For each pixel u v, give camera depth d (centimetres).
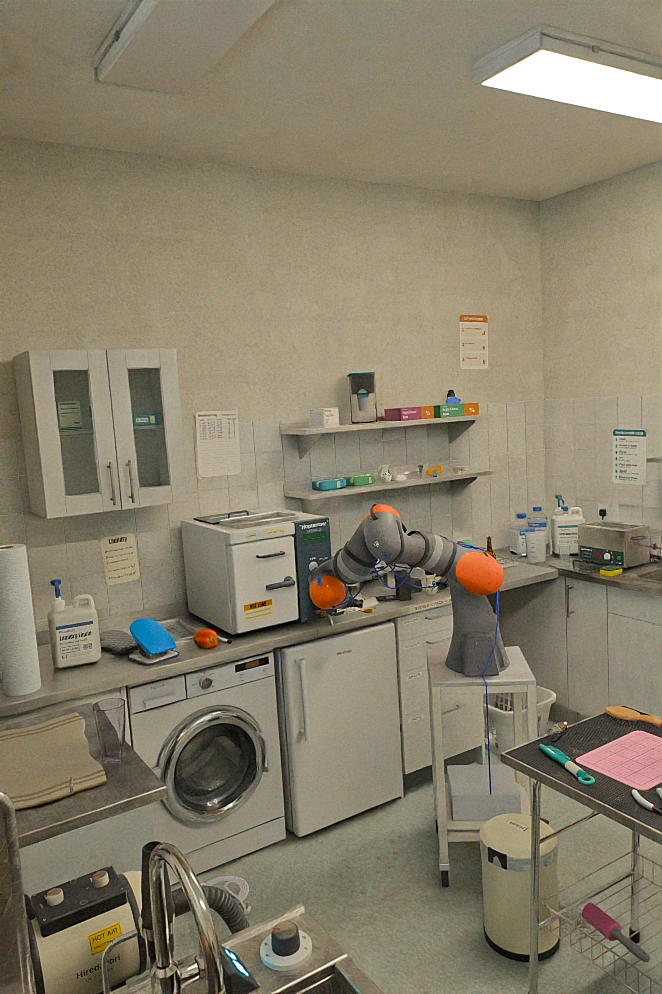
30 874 174.3
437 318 414.6
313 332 374.2
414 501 414.9
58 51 229.8
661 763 210.6
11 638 256.0
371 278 389.8
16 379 301.4
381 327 395.4
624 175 399.8
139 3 201.4
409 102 285.0
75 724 230.6
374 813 339.0
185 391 341.6
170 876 294.6
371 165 358.5
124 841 185.5
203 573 323.8
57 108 271.7
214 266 344.4
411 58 248.3
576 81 259.0
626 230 402.4
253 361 358.2
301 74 255.1
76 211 311.3
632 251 400.8
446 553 275.3
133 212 323.4
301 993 121.9
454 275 418.6
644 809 189.3
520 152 353.6
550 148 350.7
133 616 333.7
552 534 423.2
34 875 174.8
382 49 240.6
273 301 361.3
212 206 341.8
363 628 329.3
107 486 295.5
